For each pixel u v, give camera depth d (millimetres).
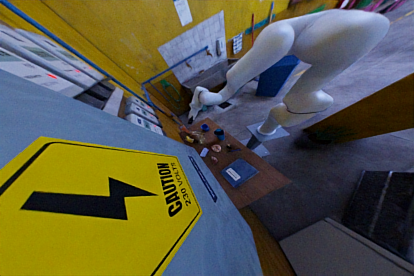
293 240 732
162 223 93
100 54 965
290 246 703
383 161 864
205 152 706
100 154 97
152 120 495
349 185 849
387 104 603
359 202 745
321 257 564
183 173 201
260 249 458
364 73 1440
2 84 78
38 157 63
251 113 1739
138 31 1080
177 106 2248
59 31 569
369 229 613
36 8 561
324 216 796
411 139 884
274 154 1205
